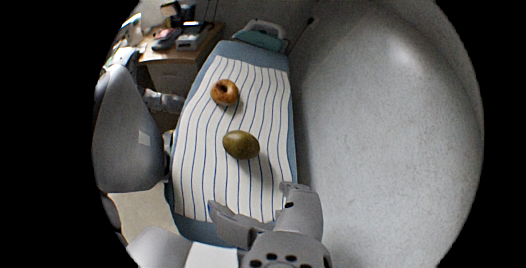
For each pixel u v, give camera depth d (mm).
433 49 77
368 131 281
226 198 257
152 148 162
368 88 285
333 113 413
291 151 390
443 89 85
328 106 440
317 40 536
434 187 96
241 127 343
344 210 302
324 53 479
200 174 248
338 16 375
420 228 88
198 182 238
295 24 739
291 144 399
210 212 103
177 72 475
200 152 266
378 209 209
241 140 259
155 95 228
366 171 270
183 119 266
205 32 454
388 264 102
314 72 543
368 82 284
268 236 54
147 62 276
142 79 608
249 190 291
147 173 128
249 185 296
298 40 767
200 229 191
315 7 567
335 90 410
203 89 323
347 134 348
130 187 64
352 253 216
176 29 359
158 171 182
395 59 193
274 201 308
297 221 76
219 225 81
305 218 79
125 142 64
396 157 200
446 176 74
